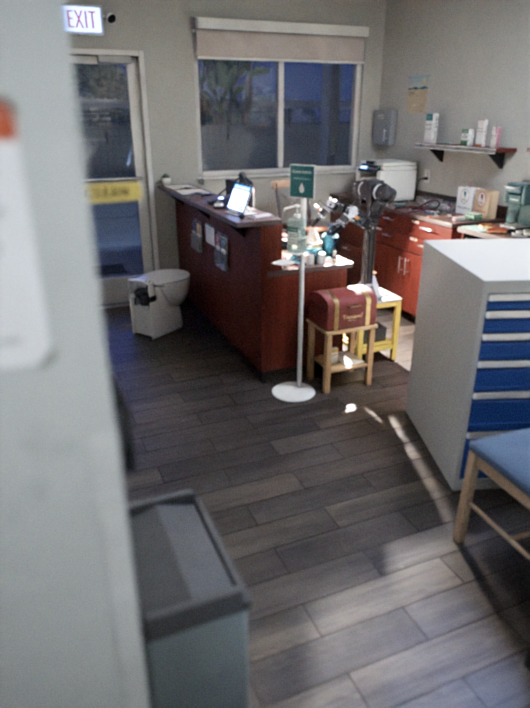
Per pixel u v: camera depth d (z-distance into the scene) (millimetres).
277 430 3193
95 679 989
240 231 3577
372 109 5514
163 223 5125
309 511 2545
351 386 3702
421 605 2060
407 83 5094
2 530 820
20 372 749
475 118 4419
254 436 3135
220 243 4024
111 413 821
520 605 2059
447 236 4185
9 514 815
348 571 2213
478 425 2553
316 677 1798
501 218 4300
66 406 790
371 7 5155
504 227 3759
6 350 731
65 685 968
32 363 750
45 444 799
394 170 4990
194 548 1435
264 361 3674
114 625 963
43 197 685
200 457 2945
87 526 873
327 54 5117
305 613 2028
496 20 4095
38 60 633
